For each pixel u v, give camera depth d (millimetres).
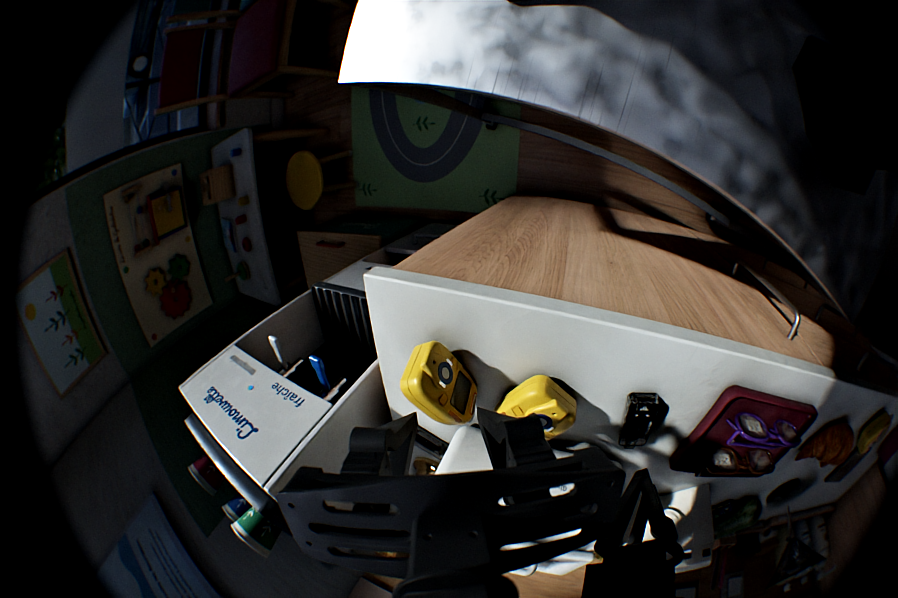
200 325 997
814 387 134
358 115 1044
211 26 375
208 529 320
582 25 172
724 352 177
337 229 1055
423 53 240
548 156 908
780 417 165
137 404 514
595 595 80
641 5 130
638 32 153
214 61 583
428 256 351
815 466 153
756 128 145
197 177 807
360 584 326
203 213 907
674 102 182
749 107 137
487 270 317
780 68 80
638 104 200
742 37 89
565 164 901
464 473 90
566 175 920
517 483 91
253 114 964
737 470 179
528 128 716
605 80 200
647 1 124
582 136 827
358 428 133
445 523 86
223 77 676
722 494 250
